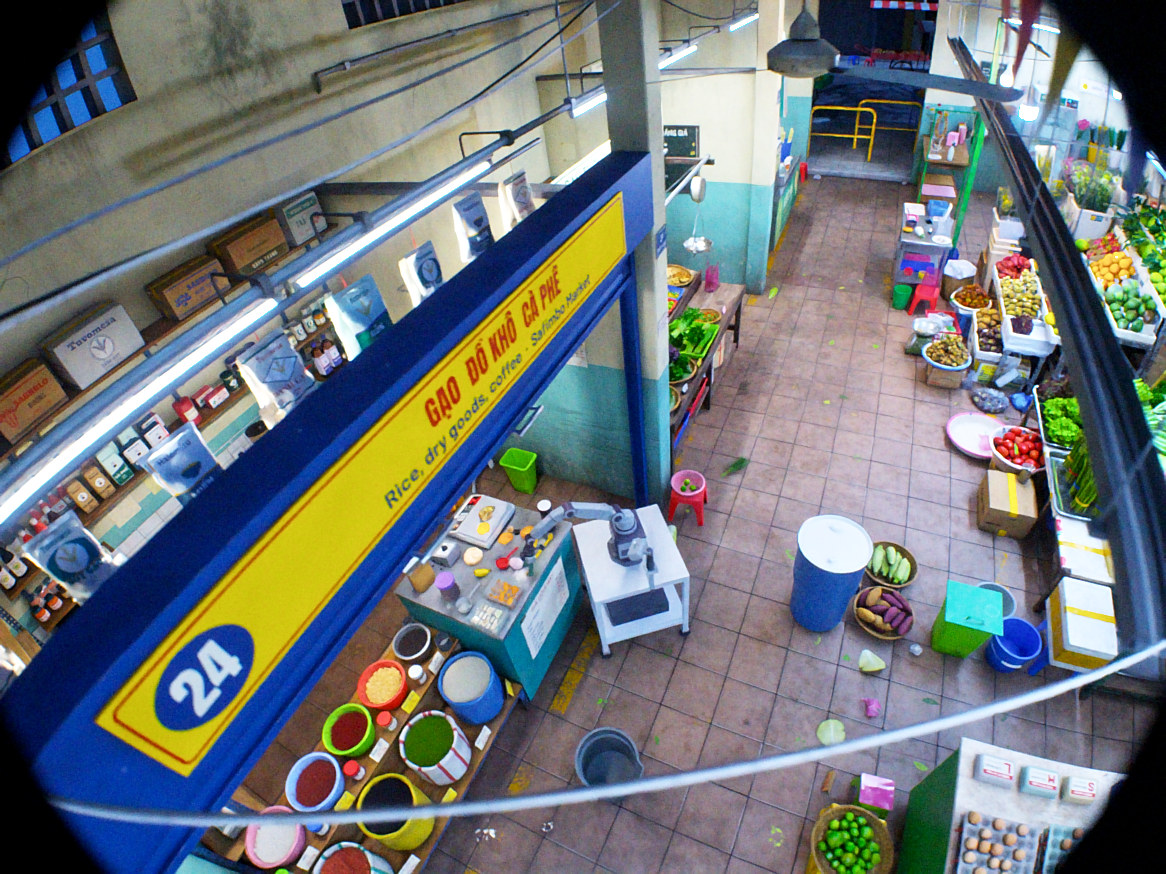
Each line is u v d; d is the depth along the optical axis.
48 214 2.364
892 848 2.263
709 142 5.510
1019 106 6.974
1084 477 3.137
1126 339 3.707
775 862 2.499
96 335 2.542
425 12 4.237
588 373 3.645
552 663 3.436
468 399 1.606
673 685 3.240
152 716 0.908
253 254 3.243
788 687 3.136
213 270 3.034
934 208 5.803
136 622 0.906
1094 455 0.962
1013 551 3.537
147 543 1.048
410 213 2.145
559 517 2.744
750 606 3.548
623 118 2.428
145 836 0.918
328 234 3.858
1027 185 1.958
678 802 2.772
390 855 2.470
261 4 3.047
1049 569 3.391
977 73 3.564
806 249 7.049
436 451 1.524
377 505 1.359
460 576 2.987
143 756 0.910
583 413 3.926
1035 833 1.692
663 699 3.187
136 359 2.968
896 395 4.825
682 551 3.924
